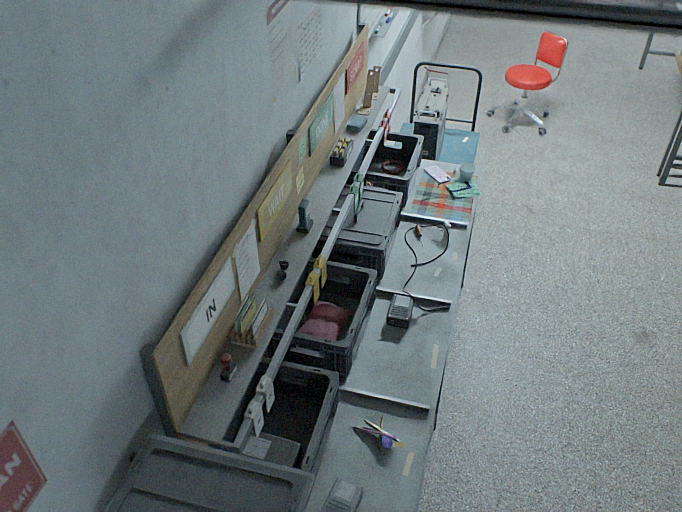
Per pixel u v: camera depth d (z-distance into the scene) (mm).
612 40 6516
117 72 1231
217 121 1703
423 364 2291
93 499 1419
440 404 3146
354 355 2296
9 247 1029
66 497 1314
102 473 1438
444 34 6568
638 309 3636
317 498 1906
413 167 3018
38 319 1130
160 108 1408
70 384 1258
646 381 3252
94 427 1372
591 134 5104
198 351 1680
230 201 1884
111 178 1273
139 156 1359
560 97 5580
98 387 1359
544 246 4057
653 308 3642
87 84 1149
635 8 597
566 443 2980
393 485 1938
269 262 2130
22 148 1019
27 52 994
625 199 4438
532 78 4883
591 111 5390
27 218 1058
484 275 3852
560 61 4929
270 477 1461
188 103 1529
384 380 2237
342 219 2315
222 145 1760
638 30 604
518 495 2786
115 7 1189
